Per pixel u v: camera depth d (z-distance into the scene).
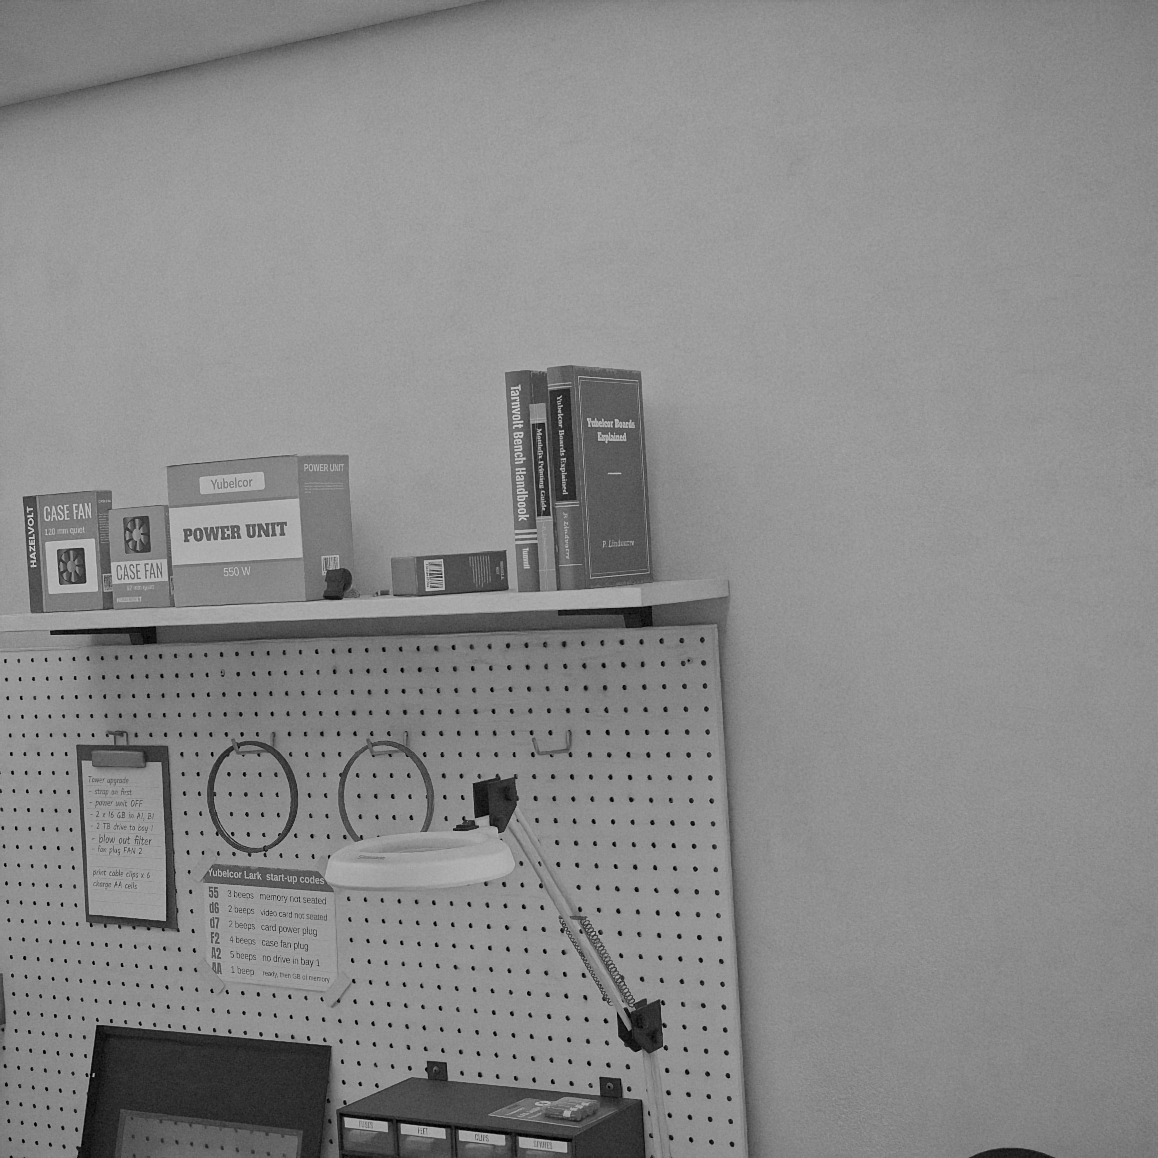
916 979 2.219
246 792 2.649
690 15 2.301
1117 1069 2.112
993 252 2.138
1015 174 2.123
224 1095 2.658
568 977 2.412
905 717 2.211
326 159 2.563
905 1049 2.229
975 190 2.145
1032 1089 2.159
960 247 2.156
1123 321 2.074
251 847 2.643
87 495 2.617
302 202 2.584
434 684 2.488
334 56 2.549
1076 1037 2.133
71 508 2.631
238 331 2.645
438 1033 2.509
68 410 2.800
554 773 2.408
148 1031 2.738
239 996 2.665
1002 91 2.126
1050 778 2.134
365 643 2.537
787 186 2.252
